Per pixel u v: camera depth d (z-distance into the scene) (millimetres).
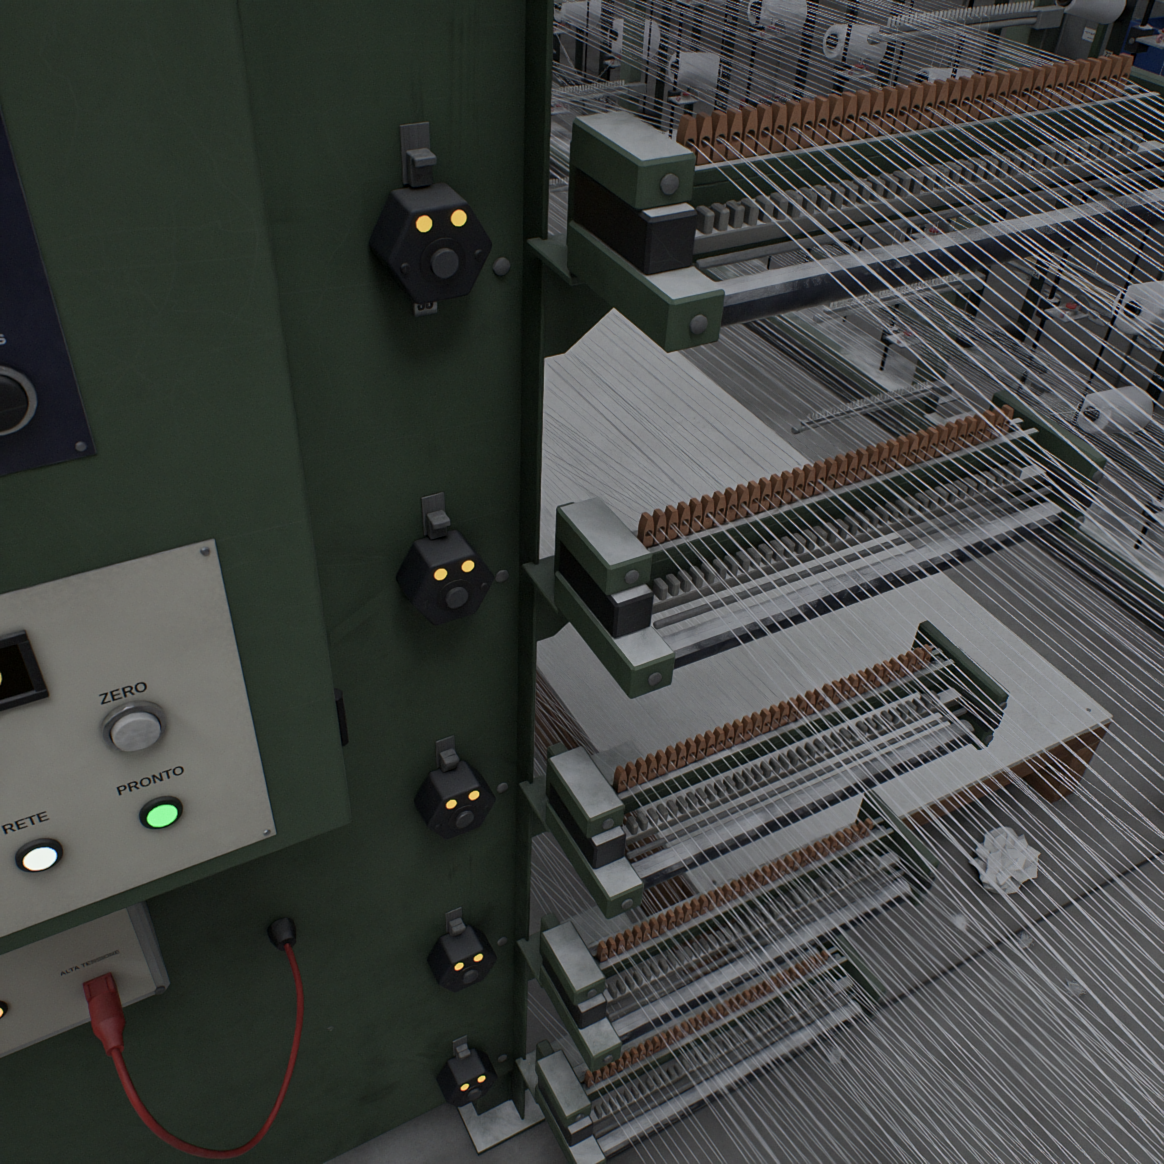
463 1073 1346
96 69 375
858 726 1053
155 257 421
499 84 666
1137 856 1890
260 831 636
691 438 2448
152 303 430
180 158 404
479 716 1005
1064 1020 1657
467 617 922
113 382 441
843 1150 1500
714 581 805
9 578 470
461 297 740
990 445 906
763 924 1203
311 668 582
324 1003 1158
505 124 683
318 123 629
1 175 379
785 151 652
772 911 1204
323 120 629
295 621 559
